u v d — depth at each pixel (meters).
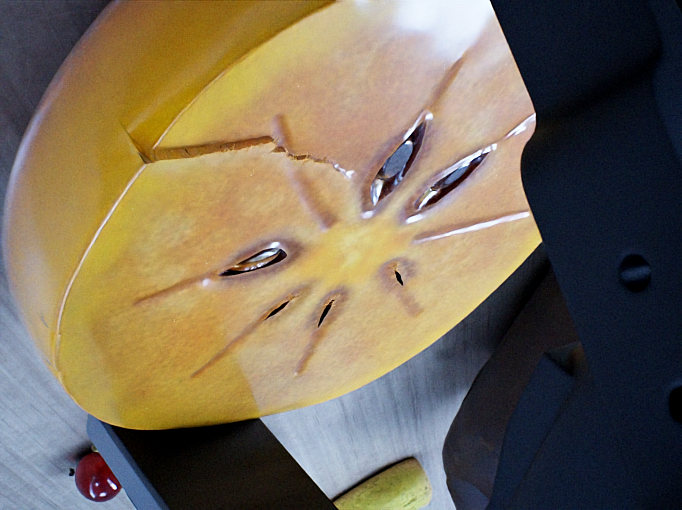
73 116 0.096
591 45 0.067
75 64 0.099
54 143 0.097
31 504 0.200
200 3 0.090
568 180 0.064
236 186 0.098
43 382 0.169
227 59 0.087
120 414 0.119
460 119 0.110
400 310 0.138
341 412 0.247
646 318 0.061
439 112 0.107
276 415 0.229
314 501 0.132
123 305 0.103
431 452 0.309
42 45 0.116
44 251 0.098
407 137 0.108
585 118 0.064
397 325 0.141
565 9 0.068
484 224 0.133
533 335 0.227
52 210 0.096
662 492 0.061
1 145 0.125
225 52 0.087
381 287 0.130
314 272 0.118
